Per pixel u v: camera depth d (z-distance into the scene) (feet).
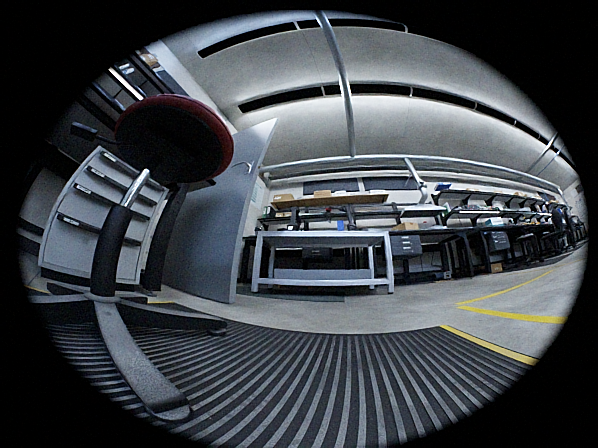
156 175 1.057
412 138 6.488
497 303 0.795
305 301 2.833
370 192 8.373
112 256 0.480
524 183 5.132
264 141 3.489
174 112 0.476
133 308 0.486
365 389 0.288
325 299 3.043
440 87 2.324
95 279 0.355
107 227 0.471
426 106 3.914
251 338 0.872
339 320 1.471
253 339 0.853
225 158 1.015
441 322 0.902
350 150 7.381
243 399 0.221
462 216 6.388
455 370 0.217
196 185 2.620
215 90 3.730
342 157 8.054
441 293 2.392
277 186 11.288
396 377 0.328
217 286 2.184
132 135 0.517
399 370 0.382
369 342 0.794
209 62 1.845
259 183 9.668
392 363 0.461
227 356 0.553
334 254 7.660
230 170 3.382
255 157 3.236
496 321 0.469
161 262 1.751
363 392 0.268
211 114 0.605
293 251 8.231
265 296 3.223
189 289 2.385
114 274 0.480
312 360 0.596
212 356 0.516
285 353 0.679
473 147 5.351
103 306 0.308
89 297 0.278
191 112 0.528
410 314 1.386
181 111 0.487
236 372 0.408
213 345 0.653
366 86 3.592
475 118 3.133
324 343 0.836
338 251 7.670
